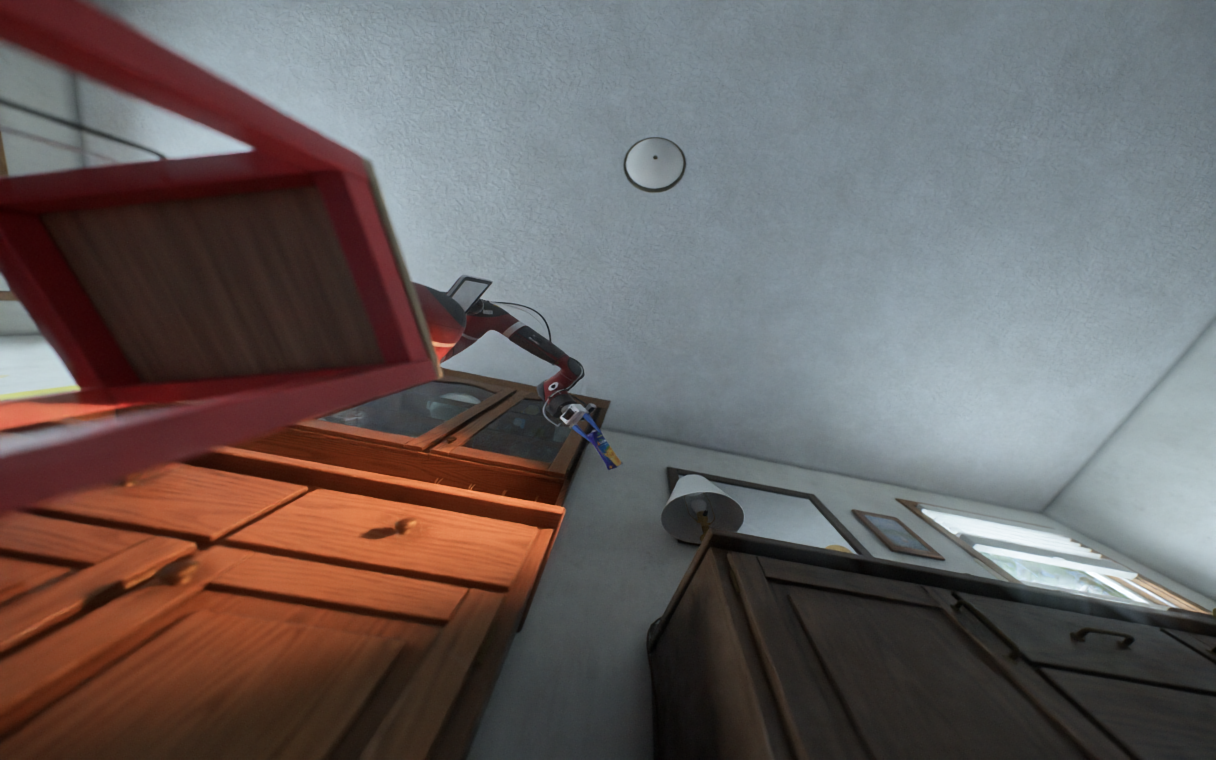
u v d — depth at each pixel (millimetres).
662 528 1290
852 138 1691
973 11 1536
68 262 428
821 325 1974
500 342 2030
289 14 1571
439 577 503
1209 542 1709
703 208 1795
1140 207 1767
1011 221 1795
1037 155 1703
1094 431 2156
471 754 571
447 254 1882
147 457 194
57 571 407
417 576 503
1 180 367
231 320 447
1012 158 1708
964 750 395
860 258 1861
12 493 152
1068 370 2037
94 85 1664
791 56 1594
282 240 416
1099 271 1865
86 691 310
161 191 376
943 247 1838
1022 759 398
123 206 407
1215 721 506
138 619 370
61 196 371
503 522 640
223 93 258
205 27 1589
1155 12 1529
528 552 601
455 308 743
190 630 372
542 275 1909
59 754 272
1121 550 1964
